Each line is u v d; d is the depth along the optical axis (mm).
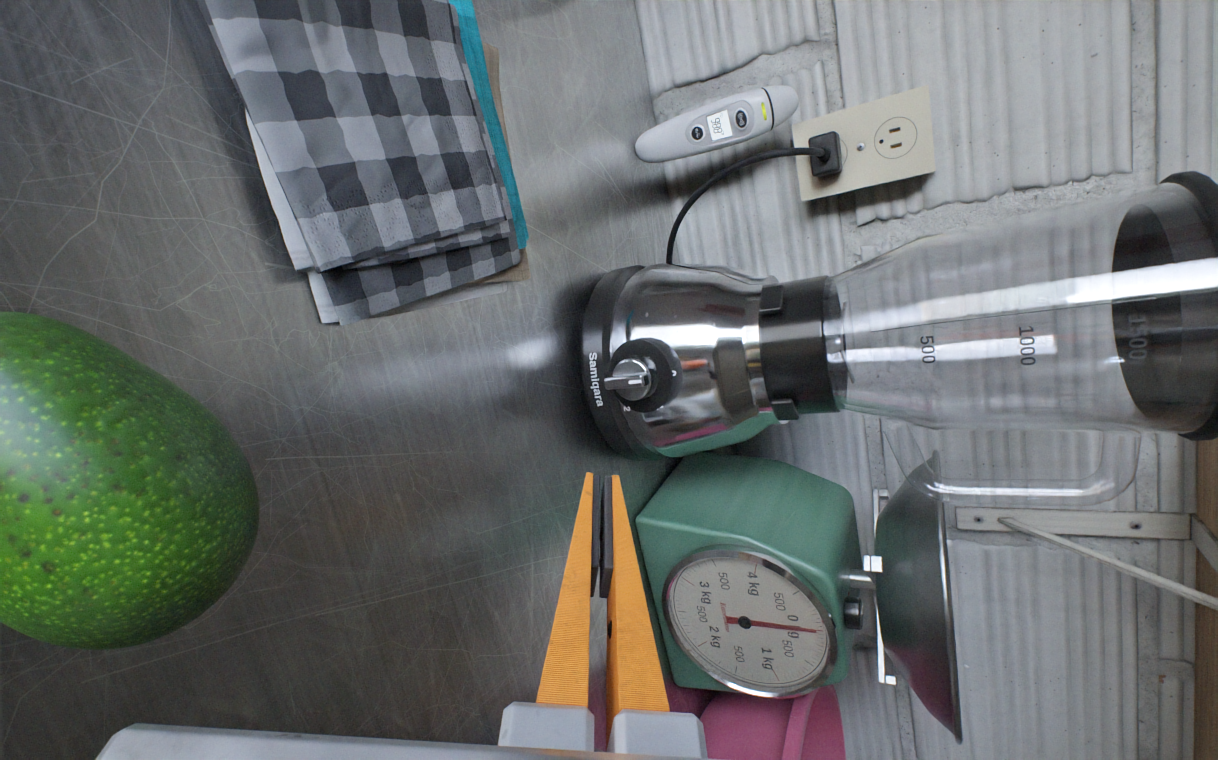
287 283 250
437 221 307
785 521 483
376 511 280
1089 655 571
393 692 281
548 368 413
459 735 315
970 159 502
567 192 452
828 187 529
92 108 195
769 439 663
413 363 307
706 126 523
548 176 431
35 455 133
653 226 591
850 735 723
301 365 252
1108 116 452
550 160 435
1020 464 550
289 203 239
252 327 235
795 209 580
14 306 175
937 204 522
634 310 420
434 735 300
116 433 143
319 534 254
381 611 278
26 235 178
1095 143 461
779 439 658
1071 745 602
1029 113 473
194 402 169
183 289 215
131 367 157
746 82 571
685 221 638
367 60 275
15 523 130
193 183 220
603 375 422
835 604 440
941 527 391
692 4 569
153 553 145
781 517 487
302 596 245
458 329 337
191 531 152
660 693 99
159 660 200
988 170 498
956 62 486
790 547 454
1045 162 478
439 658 307
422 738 293
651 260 580
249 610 226
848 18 513
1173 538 505
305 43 249
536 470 392
